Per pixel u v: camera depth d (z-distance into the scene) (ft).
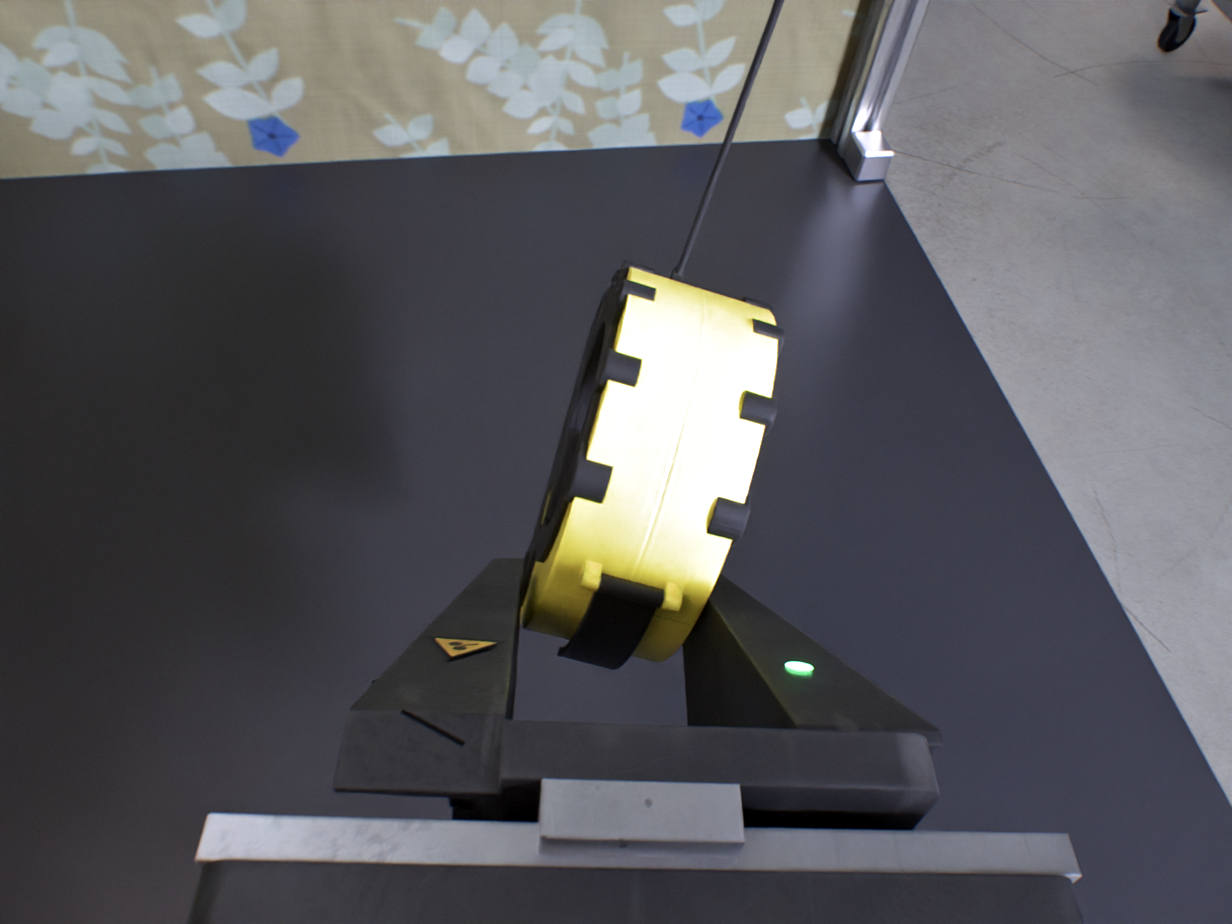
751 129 1.666
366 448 1.215
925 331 1.441
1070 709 1.093
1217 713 4.382
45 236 1.384
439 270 1.418
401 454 1.215
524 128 1.570
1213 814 1.034
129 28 1.307
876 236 1.563
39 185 1.446
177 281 1.355
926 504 1.247
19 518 1.109
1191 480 5.208
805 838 0.356
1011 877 0.353
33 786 0.936
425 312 1.365
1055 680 1.113
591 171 1.592
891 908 0.341
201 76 1.385
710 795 0.347
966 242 6.238
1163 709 1.104
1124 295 6.077
